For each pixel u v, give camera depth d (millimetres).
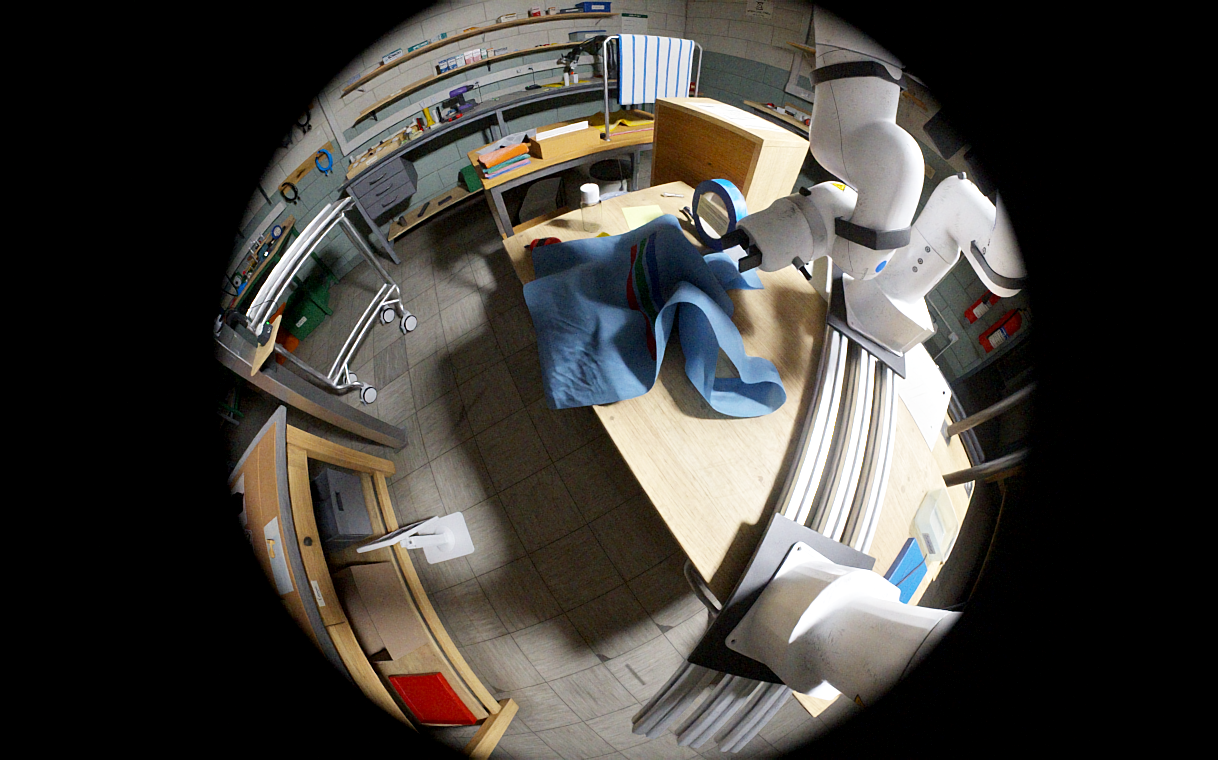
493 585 894
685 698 148
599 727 557
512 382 1307
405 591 702
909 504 242
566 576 935
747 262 248
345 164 1075
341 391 1268
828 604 128
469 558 939
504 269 1649
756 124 400
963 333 1037
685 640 798
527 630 809
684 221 472
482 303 1529
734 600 195
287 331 1312
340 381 1300
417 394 1273
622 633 822
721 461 291
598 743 496
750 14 843
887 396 287
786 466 285
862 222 162
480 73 1201
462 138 1641
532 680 682
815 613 127
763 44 1052
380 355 1383
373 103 848
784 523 225
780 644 124
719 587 229
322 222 674
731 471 285
